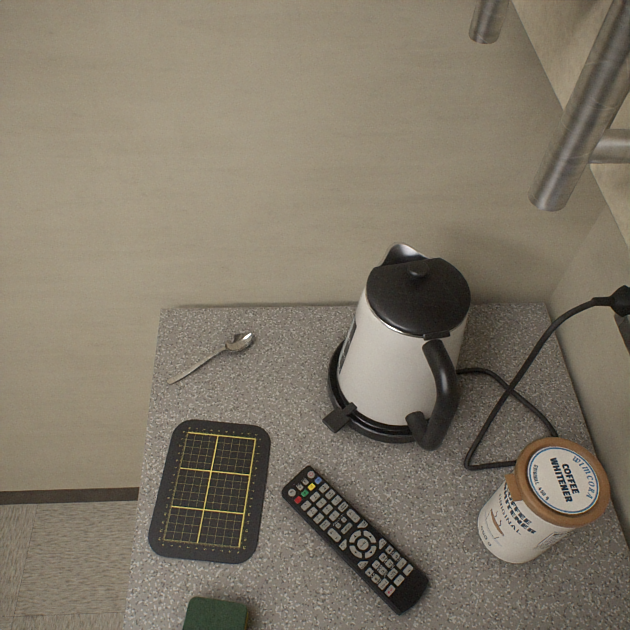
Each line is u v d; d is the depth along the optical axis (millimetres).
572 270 898
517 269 909
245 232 819
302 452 791
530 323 924
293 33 593
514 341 904
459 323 657
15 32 580
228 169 728
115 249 835
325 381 854
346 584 699
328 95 651
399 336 655
